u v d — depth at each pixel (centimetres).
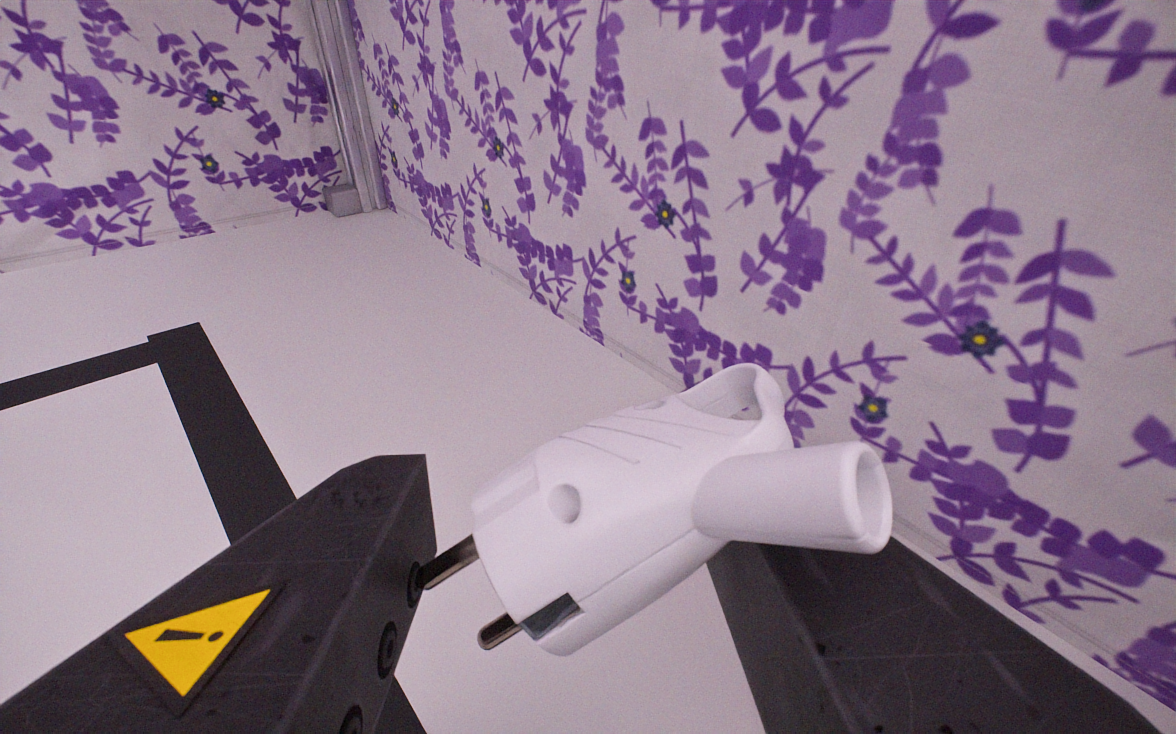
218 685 5.7
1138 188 16.3
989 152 18.6
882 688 5.8
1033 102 17.3
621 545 7.9
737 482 7.3
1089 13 15.6
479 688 20.3
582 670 21.1
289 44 48.8
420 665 20.8
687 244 30.2
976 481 23.5
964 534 24.9
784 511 6.7
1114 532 20.4
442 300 44.1
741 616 8.8
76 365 34.1
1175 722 21.0
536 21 32.0
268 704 5.5
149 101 44.0
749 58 23.5
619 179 32.1
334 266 47.7
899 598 7.1
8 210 41.4
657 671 21.2
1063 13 16.0
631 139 30.2
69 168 42.6
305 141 53.5
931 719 5.5
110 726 5.3
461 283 46.7
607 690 20.5
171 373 34.1
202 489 26.9
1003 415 21.6
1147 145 15.8
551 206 38.1
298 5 47.9
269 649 6.1
